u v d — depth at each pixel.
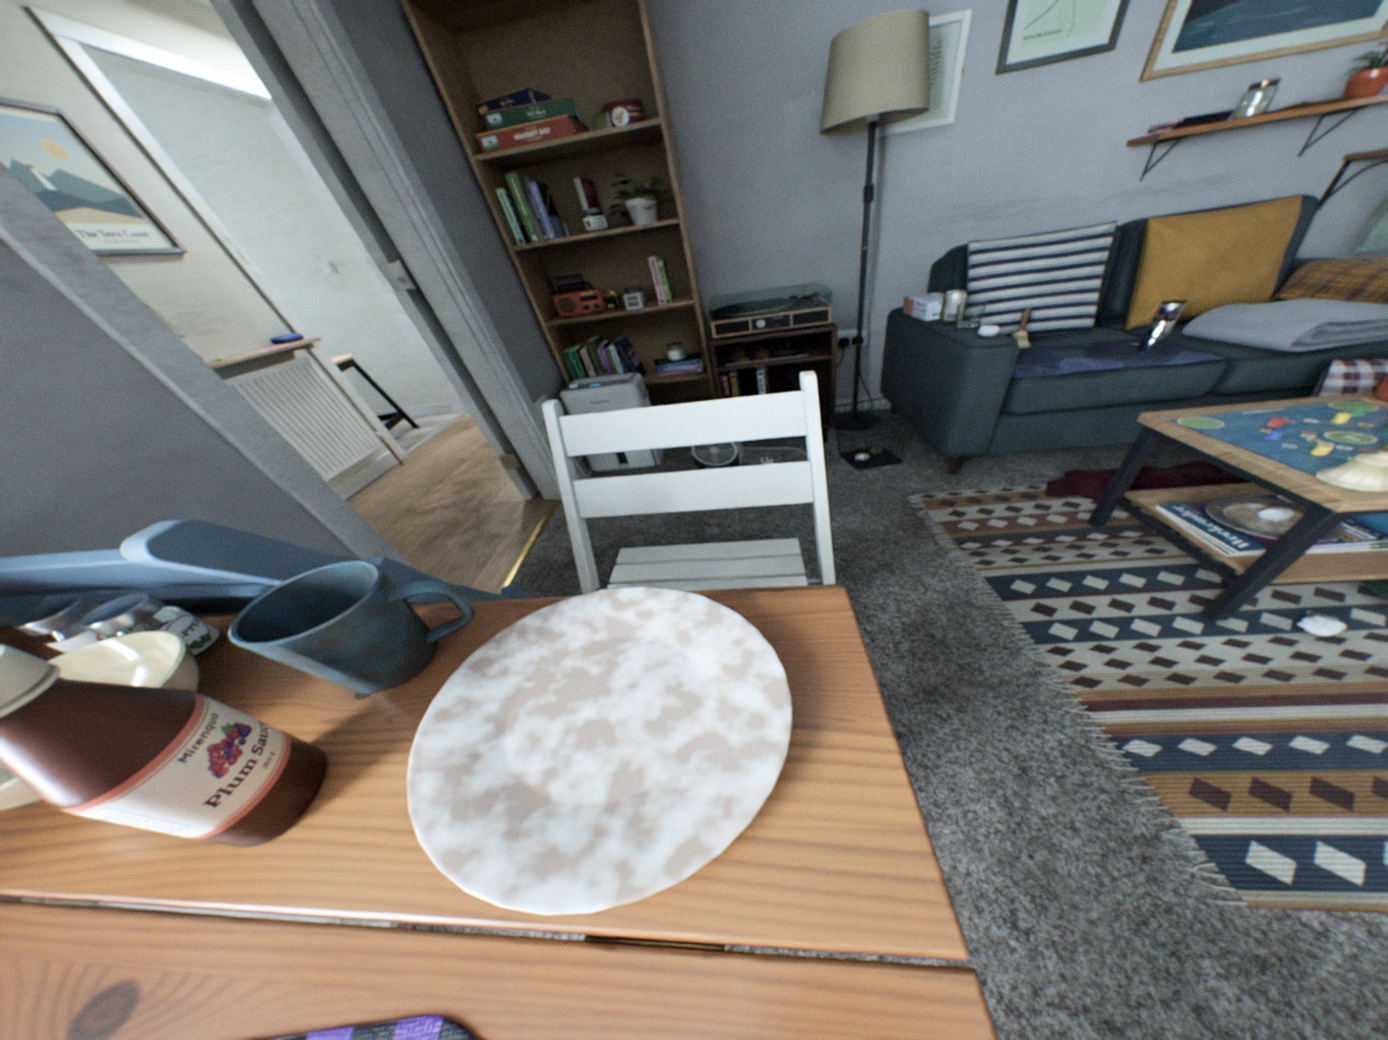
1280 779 0.714
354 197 1.199
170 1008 0.182
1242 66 1.386
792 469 0.676
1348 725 0.766
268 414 1.860
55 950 0.205
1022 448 1.506
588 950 0.179
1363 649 0.875
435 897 0.202
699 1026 0.158
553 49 1.422
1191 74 1.404
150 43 1.688
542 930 0.188
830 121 1.367
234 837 0.219
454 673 0.292
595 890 0.183
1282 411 0.974
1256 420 0.957
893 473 1.711
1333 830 0.653
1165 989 0.551
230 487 0.685
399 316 2.866
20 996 0.192
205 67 1.851
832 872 0.190
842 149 1.576
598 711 0.266
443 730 0.259
